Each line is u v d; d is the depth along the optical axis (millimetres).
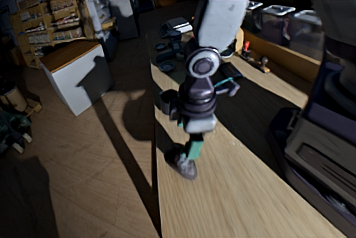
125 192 258
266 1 906
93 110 1159
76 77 1242
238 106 166
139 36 3106
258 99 140
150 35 1094
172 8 4454
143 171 355
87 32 2099
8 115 737
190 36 762
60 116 1115
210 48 97
